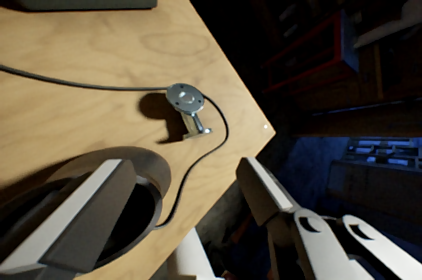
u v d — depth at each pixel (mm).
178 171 179
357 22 1171
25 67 106
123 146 130
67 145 120
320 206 2555
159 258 168
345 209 2636
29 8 102
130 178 55
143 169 96
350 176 2652
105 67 133
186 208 187
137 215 118
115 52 138
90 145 129
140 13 149
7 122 102
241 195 1416
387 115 1356
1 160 101
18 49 104
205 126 201
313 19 1291
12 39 102
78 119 124
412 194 1988
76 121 123
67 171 80
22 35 105
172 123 173
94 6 121
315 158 2520
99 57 131
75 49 121
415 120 1114
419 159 2610
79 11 122
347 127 1463
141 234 80
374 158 3306
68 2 110
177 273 377
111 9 135
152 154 130
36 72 109
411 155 2919
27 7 101
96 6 122
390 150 3258
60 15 116
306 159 2298
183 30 177
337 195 2698
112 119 138
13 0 102
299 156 2147
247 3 1389
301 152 2183
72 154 122
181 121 179
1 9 99
